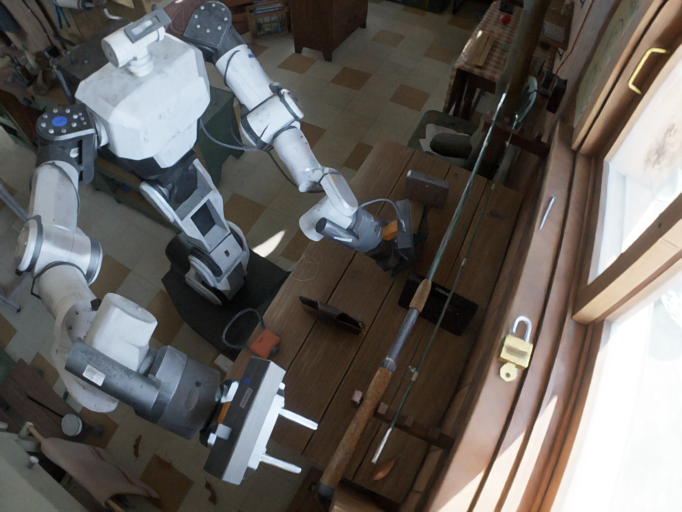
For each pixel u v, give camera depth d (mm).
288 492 1541
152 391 356
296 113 858
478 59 1731
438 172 1299
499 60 1778
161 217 2081
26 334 1833
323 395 960
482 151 890
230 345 1011
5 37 1812
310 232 865
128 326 375
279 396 457
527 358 499
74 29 1511
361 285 1103
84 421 1483
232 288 1606
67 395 1636
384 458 887
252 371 387
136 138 732
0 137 2635
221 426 346
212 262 1302
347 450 577
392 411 630
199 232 1183
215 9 783
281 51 2987
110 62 645
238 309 1760
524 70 974
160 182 976
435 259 748
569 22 1524
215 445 354
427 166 1311
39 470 933
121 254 2084
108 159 1901
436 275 1118
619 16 621
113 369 342
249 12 2981
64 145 625
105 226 2176
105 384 335
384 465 876
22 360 1595
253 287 1812
